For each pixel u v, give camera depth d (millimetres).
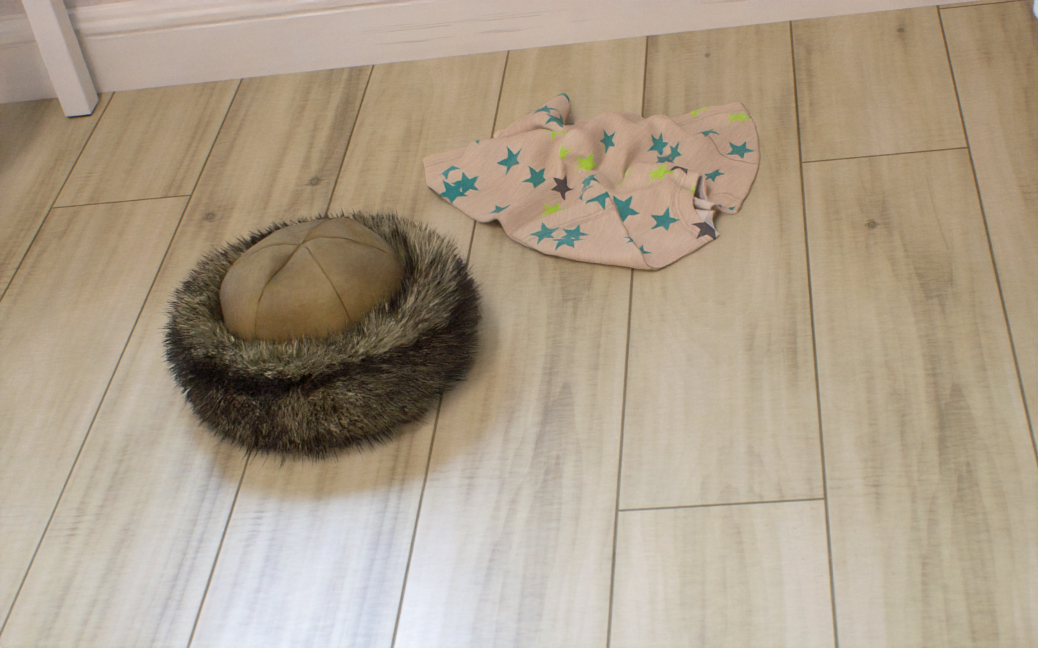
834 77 2150
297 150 2229
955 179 1929
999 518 1505
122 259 2087
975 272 1788
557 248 1923
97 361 1924
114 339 1953
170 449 1776
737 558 1519
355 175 2154
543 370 1778
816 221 1909
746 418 1665
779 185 1978
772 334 1762
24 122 2421
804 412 1658
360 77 2361
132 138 2330
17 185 2279
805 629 1440
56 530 1703
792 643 1431
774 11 2281
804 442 1624
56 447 1811
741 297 1821
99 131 2362
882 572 1477
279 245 1746
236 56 2398
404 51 2369
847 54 2190
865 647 1414
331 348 1688
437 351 1728
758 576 1497
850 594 1463
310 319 1698
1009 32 2167
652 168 1991
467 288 1801
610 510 1594
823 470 1590
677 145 2043
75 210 2200
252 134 2283
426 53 2368
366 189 2123
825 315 1773
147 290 2023
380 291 1726
